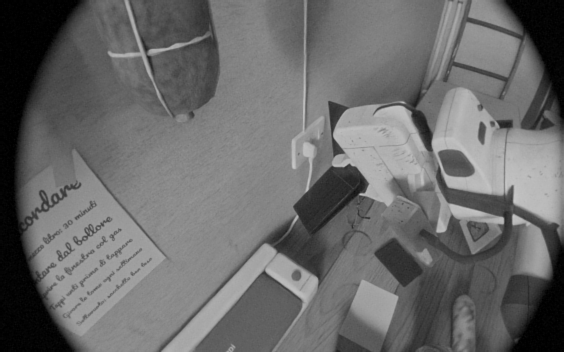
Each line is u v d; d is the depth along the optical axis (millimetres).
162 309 368
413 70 1182
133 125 224
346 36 487
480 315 458
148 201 273
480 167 171
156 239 305
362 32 539
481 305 473
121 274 276
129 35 76
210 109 293
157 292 344
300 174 585
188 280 396
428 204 225
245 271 475
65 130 175
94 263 240
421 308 482
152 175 264
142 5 71
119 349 317
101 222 232
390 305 490
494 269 530
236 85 310
